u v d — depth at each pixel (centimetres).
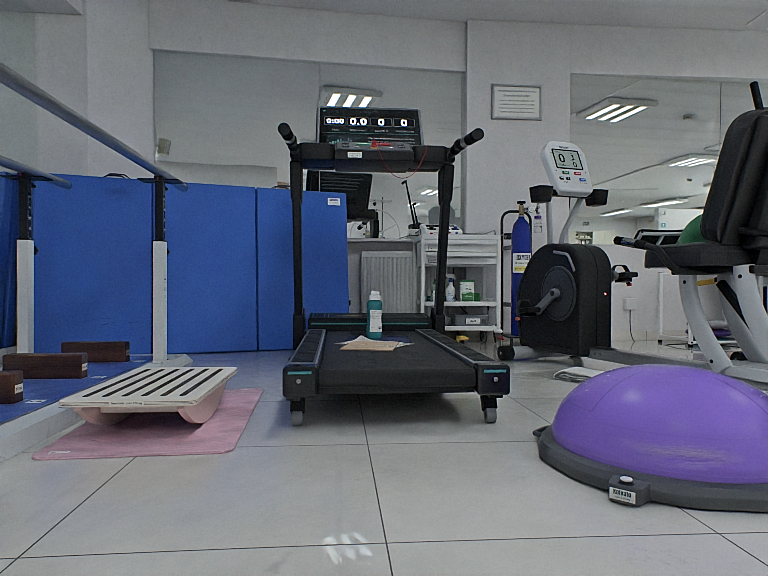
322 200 396.8
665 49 450.1
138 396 156.5
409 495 119.3
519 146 439.9
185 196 363.5
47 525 104.7
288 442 158.7
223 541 97.9
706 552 95.1
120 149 222.2
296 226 302.6
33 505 114.0
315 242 392.2
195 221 364.4
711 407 121.6
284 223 385.5
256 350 377.2
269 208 382.6
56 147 353.1
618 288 453.2
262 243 378.8
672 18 435.3
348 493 120.3
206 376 190.3
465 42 440.2
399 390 179.0
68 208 338.8
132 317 346.4
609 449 125.2
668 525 105.5
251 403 206.4
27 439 152.1
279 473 132.8
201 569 88.5
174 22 403.9
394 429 173.2
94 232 342.7
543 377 271.9
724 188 205.0
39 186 334.3
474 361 183.1
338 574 86.9
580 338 292.5
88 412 156.8
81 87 354.0
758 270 203.3
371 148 287.7
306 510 111.2
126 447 151.1
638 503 113.2
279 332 378.0
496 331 391.6
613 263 452.3
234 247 372.0
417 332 303.6
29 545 96.8
